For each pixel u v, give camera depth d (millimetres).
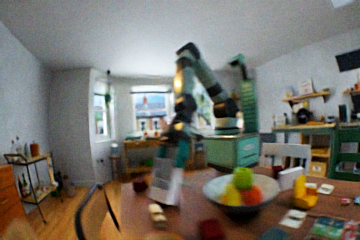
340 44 779
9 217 358
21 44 895
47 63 1705
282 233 204
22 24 614
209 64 2938
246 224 308
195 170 3264
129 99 3420
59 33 1157
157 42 1975
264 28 1447
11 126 948
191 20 1478
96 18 1170
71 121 2266
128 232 324
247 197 366
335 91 1164
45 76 1843
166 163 432
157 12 1293
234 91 3465
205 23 1534
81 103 2345
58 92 2175
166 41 1969
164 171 425
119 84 3350
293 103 2121
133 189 647
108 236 1014
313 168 1346
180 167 365
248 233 266
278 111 2524
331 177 405
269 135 2806
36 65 1459
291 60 1977
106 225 1200
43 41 1135
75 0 773
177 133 409
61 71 2190
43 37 1062
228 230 303
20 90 1124
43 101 1861
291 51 1894
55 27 1015
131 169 2858
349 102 898
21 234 57
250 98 719
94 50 1856
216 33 1759
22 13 475
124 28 1503
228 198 385
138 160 3422
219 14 1326
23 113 1241
